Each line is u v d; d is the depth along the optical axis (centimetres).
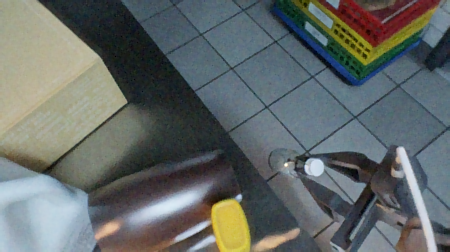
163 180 49.7
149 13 206.7
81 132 65.4
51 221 47.2
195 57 189.2
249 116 169.9
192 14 204.4
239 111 171.6
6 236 39.6
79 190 52.2
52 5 85.3
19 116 52.9
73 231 48.9
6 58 58.6
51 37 60.3
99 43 78.5
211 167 51.2
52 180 44.5
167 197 48.5
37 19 62.6
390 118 165.1
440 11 154.0
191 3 208.7
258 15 201.1
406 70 177.5
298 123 166.6
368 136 161.4
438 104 167.2
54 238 46.2
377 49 144.4
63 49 58.8
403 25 140.6
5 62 58.1
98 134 67.4
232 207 44.8
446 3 149.5
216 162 51.9
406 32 149.7
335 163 46.4
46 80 55.8
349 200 147.9
